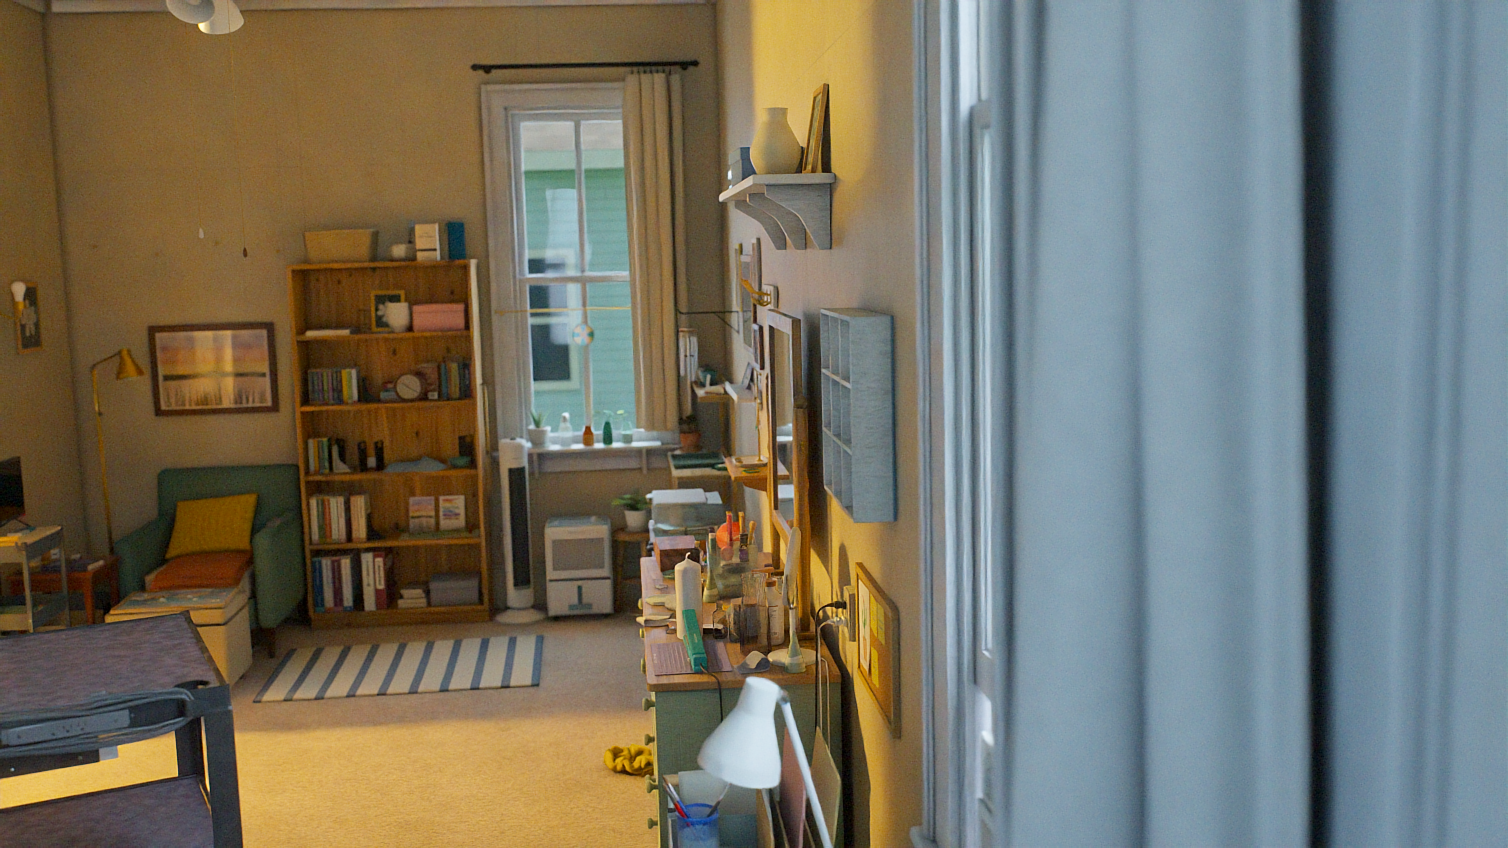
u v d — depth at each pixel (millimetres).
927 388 2320
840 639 3603
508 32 7167
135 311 7185
